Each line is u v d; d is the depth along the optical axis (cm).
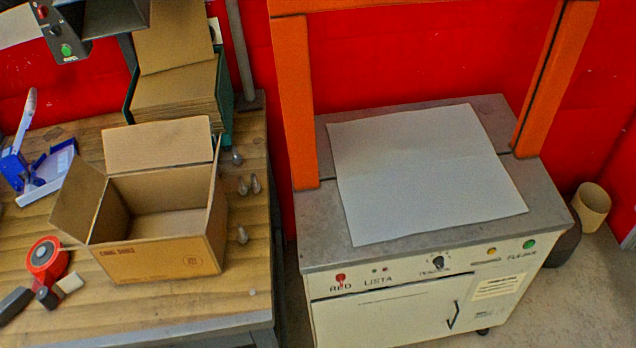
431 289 132.4
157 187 103.0
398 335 155.9
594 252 206.9
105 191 95.8
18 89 121.8
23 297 92.4
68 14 70.4
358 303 130.2
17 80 119.4
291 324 185.5
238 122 132.8
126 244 86.8
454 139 136.6
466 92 161.8
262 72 139.2
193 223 108.3
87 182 91.4
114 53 122.5
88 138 130.1
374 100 156.7
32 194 113.0
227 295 96.7
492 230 114.9
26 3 103.0
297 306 190.6
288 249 208.5
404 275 124.7
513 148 132.5
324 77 145.2
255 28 127.1
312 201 121.3
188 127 97.6
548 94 112.4
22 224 109.3
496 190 123.5
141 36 113.2
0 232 107.7
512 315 187.3
